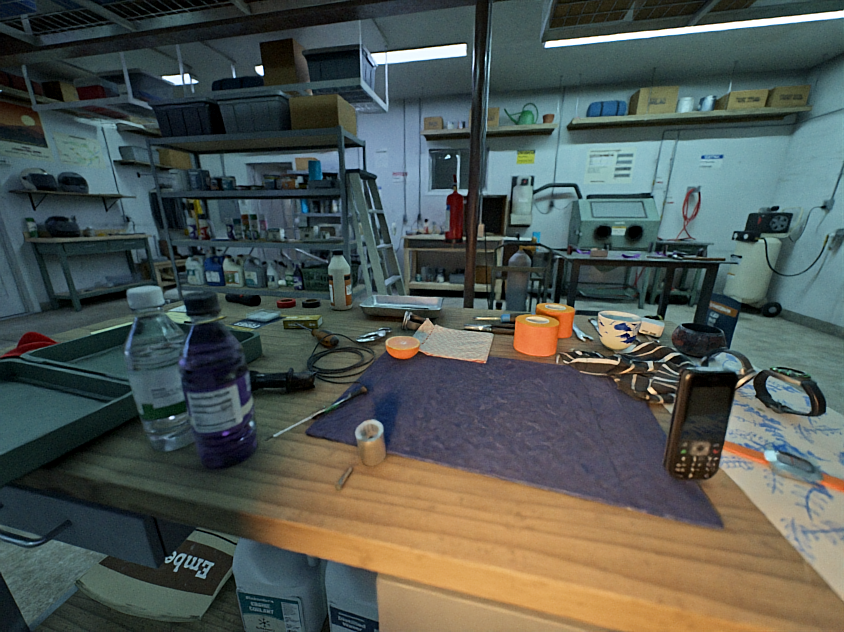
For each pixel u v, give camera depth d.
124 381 0.467
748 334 3.223
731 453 0.393
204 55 3.399
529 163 4.488
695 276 4.144
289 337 0.773
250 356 0.632
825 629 0.226
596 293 4.385
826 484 0.345
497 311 0.996
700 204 4.195
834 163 3.307
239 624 0.730
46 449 0.356
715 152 4.014
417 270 5.265
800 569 0.264
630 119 3.818
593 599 0.250
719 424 0.331
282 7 1.666
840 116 3.277
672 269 2.748
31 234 3.744
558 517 0.309
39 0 2.545
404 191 4.943
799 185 3.670
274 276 2.844
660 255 2.533
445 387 0.538
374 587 0.633
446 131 4.281
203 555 0.801
